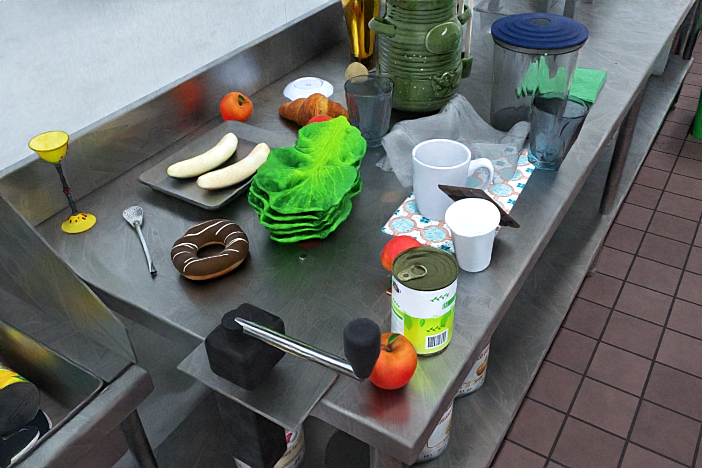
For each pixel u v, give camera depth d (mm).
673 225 2396
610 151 2335
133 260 904
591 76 1316
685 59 2965
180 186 1051
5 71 886
